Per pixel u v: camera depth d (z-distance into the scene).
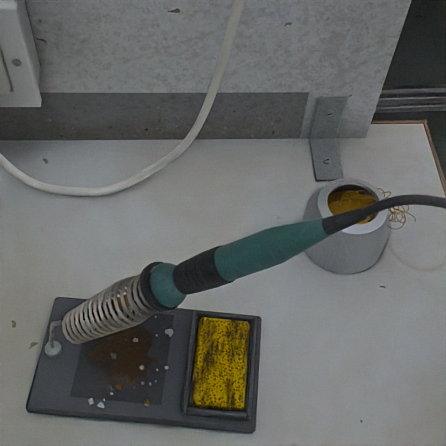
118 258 0.510
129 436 0.434
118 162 0.565
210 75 0.524
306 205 0.549
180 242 0.521
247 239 0.330
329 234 0.310
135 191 0.548
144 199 0.544
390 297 0.503
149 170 0.531
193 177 0.560
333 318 0.490
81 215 0.531
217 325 0.460
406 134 0.600
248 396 0.436
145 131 0.572
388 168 0.576
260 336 0.471
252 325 0.466
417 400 0.458
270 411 0.448
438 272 0.518
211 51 0.504
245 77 0.528
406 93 1.480
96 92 0.532
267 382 0.459
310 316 0.490
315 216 0.491
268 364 0.467
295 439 0.438
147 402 0.437
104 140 0.578
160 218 0.534
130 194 0.546
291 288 0.503
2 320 0.476
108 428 0.436
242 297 0.496
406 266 0.519
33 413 0.439
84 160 0.564
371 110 0.567
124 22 0.479
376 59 0.521
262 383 0.459
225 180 0.559
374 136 0.597
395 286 0.509
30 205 0.535
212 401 0.429
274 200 0.550
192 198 0.547
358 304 0.498
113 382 0.444
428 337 0.485
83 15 0.472
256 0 0.470
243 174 0.564
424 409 0.454
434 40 1.916
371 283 0.509
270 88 0.539
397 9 0.483
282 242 0.317
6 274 0.497
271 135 0.585
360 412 0.451
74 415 0.433
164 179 0.557
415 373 0.469
